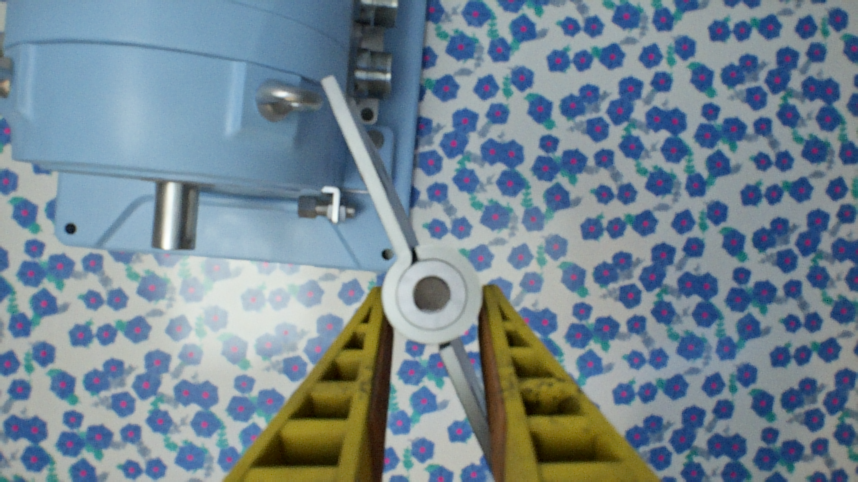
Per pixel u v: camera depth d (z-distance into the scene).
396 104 0.505
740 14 0.542
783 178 0.546
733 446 0.548
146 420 0.519
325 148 0.363
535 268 0.535
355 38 0.451
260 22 0.299
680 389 0.544
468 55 0.529
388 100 0.505
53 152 0.289
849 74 0.548
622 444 0.096
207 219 0.507
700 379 0.545
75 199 0.492
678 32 0.539
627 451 0.094
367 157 0.130
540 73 0.533
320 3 0.328
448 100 0.529
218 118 0.296
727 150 0.543
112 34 0.276
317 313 0.525
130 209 0.499
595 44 0.535
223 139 0.298
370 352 0.125
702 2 0.540
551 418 0.103
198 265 0.519
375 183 0.130
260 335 0.523
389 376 0.143
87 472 0.517
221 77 0.295
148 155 0.287
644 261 0.540
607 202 0.538
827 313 0.551
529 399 0.113
